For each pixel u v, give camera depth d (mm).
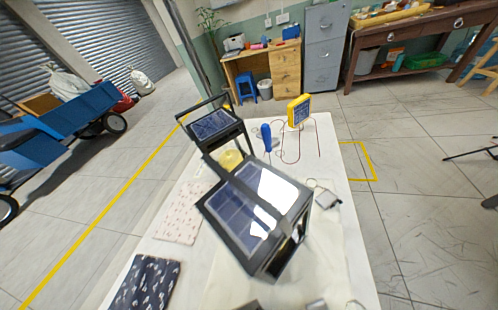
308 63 1952
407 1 1531
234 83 2443
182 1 1848
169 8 1644
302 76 2488
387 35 1525
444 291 723
